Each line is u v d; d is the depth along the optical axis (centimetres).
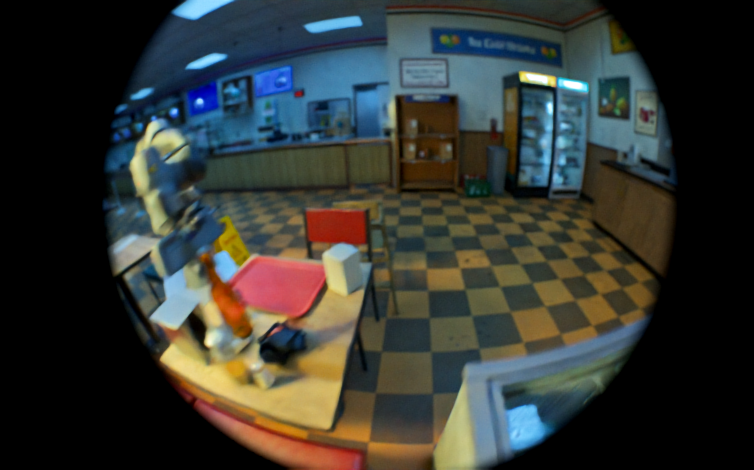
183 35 273.5
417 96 364.9
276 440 46.2
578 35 289.2
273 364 51.5
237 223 321.9
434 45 367.8
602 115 280.0
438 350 132.0
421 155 421.5
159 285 168.9
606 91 258.2
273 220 331.1
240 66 585.1
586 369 36.4
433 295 183.1
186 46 324.2
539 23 328.6
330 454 44.7
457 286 190.9
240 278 86.9
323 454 44.4
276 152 444.6
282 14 330.7
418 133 421.4
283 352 52.6
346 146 433.6
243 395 40.1
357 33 505.1
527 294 169.1
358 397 102.1
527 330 134.9
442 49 369.0
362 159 438.3
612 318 119.4
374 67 574.6
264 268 95.2
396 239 273.0
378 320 159.0
